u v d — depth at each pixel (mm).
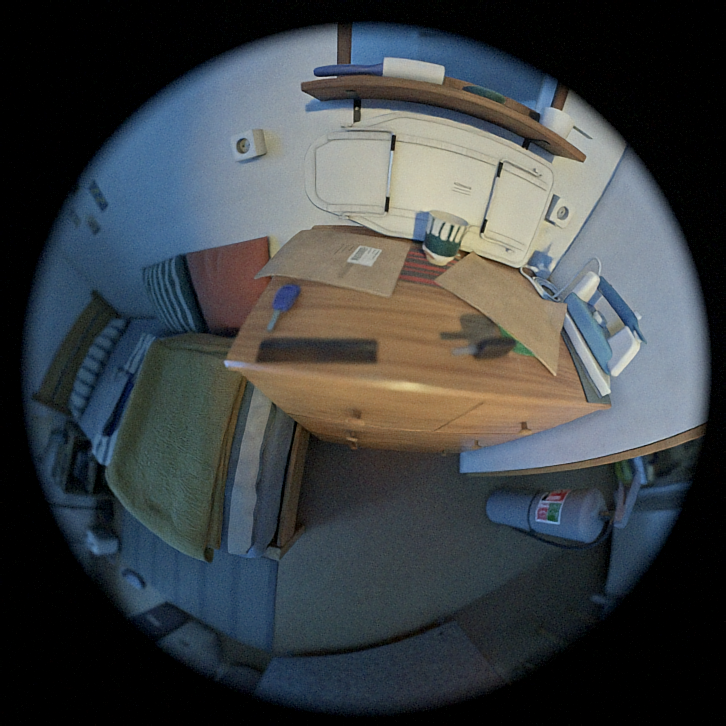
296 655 316
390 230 385
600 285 196
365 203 340
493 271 362
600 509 258
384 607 537
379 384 222
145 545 464
